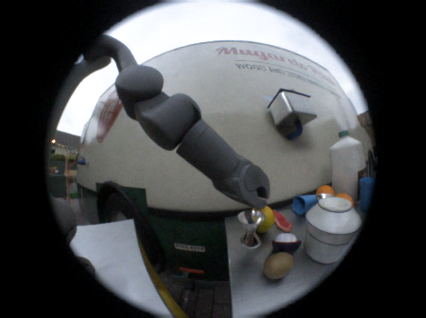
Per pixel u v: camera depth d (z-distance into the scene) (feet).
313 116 0.626
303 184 0.925
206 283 0.810
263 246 0.409
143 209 1.140
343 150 0.367
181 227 1.048
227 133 1.139
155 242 0.983
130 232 0.493
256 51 1.366
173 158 1.177
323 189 0.545
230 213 0.976
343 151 0.368
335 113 0.905
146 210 1.132
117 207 1.283
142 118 0.247
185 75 1.394
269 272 0.168
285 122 0.888
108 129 1.527
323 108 0.979
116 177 1.286
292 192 0.940
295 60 1.225
